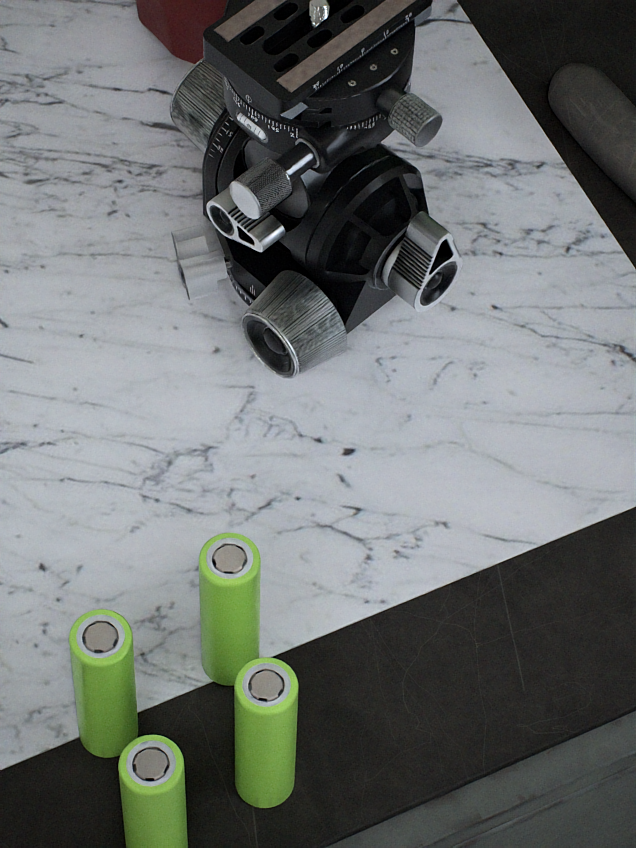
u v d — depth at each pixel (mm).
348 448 803
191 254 826
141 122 876
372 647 764
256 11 738
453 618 770
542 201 863
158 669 756
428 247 768
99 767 738
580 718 753
